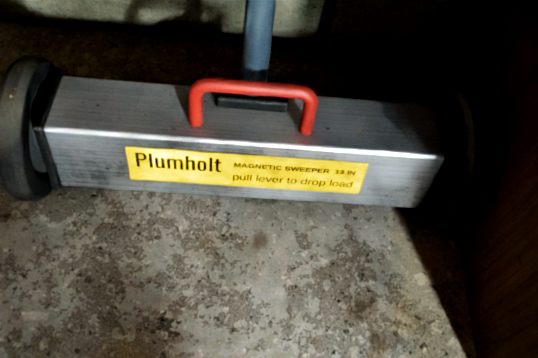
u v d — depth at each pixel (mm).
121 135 451
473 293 507
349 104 497
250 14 414
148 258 509
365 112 493
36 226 513
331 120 483
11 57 606
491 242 478
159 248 514
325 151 465
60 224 516
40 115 447
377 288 516
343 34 640
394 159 473
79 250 506
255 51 437
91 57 617
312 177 491
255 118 475
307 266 520
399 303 511
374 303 509
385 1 598
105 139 454
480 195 469
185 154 468
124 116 461
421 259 535
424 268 531
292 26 630
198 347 474
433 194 503
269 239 530
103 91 476
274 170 483
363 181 495
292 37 645
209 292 499
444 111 525
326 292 509
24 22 632
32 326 469
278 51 648
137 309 485
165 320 482
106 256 506
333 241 535
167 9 612
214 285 502
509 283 443
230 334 482
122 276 498
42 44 619
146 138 453
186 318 485
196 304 492
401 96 633
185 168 482
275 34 641
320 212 550
